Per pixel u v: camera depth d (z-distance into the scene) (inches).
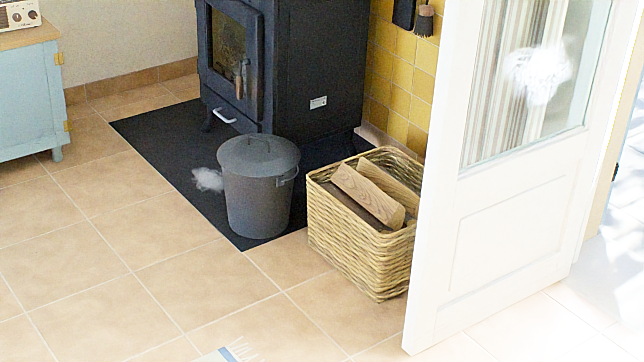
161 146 127.68
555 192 94.47
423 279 86.71
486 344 95.16
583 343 96.08
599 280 105.36
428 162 80.12
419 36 114.73
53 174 120.20
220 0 112.52
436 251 85.71
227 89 118.44
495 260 93.73
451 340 95.46
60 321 95.21
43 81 114.24
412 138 122.49
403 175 109.77
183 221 112.16
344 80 117.76
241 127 119.19
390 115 125.13
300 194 118.51
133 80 142.05
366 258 97.86
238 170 103.21
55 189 117.08
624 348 95.58
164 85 144.76
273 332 95.27
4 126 113.85
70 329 94.21
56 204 114.11
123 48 138.50
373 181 103.42
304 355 92.47
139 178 120.32
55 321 95.17
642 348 95.70
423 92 117.49
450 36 72.60
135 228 110.40
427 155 79.94
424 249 84.69
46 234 108.48
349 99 120.12
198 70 124.64
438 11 110.27
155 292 100.05
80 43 133.46
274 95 111.48
